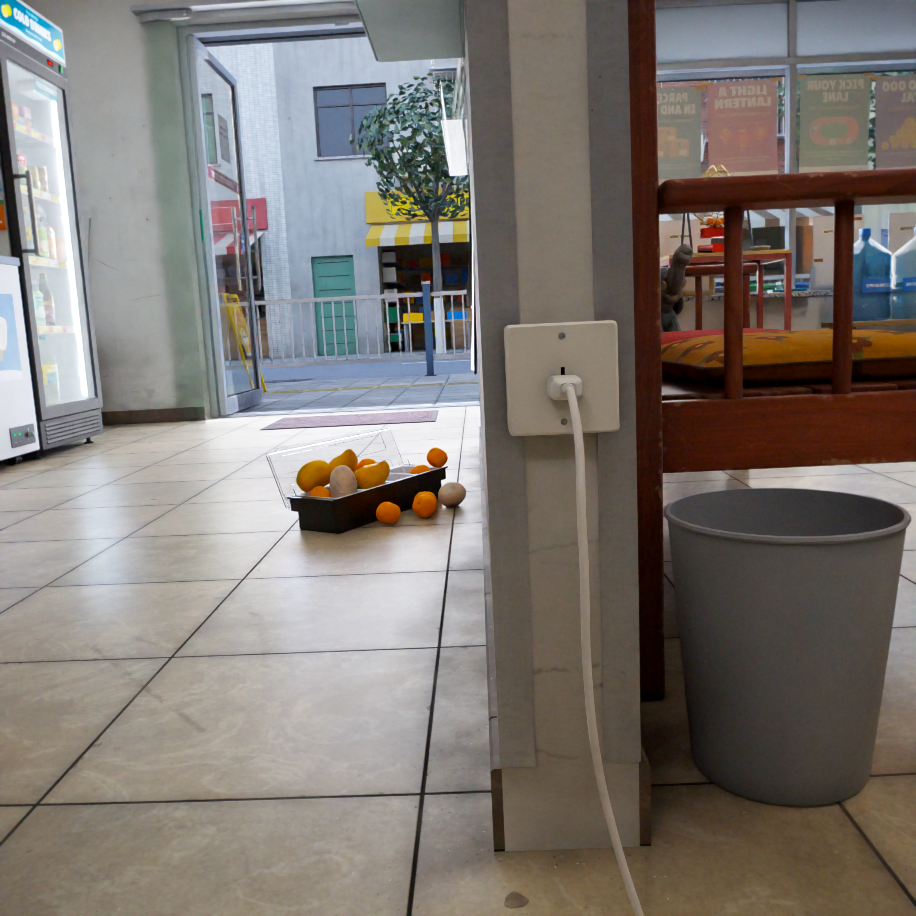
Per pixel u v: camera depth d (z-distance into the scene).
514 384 0.655
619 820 0.747
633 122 0.930
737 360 0.988
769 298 4.871
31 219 3.445
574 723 0.733
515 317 0.679
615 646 0.720
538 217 0.667
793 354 1.068
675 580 0.853
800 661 0.758
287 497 2.026
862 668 0.768
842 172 0.922
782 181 0.922
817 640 0.751
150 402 5.031
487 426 0.693
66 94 3.888
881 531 0.736
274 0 4.586
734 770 0.815
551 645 0.723
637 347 0.968
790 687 0.766
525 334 0.648
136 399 5.030
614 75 0.648
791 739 0.778
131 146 4.802
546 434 0.662
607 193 0.662
